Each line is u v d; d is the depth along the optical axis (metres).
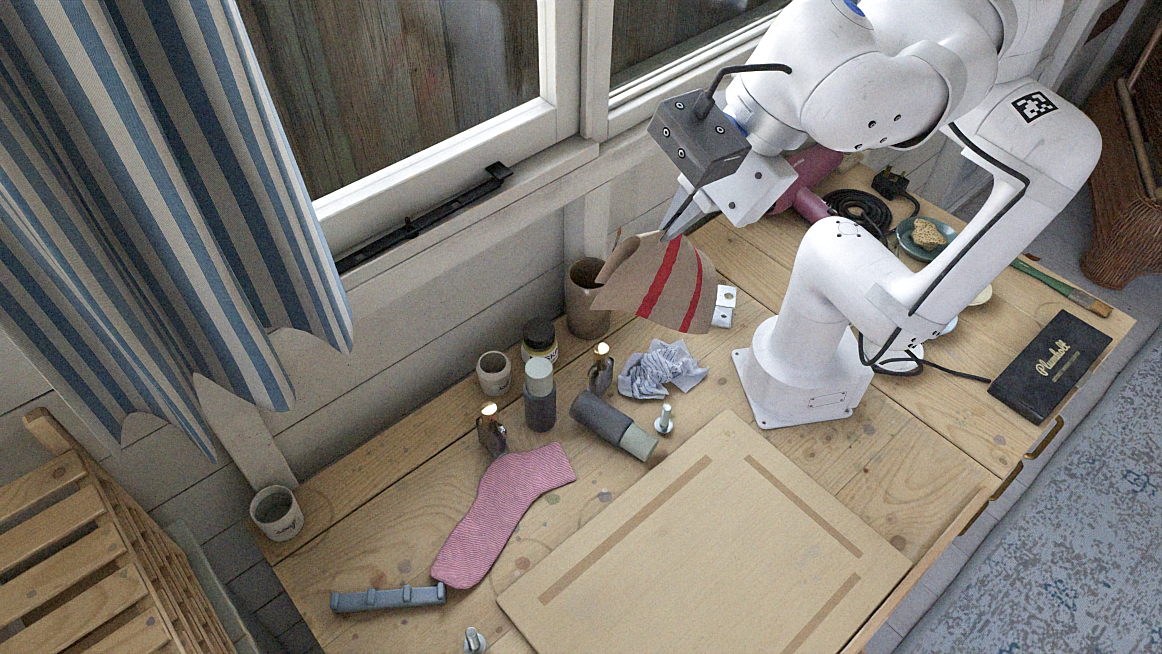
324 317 0.652
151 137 0.428
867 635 0.778
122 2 0.458
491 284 0.990
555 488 0.894
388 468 0.906
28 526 0.525
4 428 0.637
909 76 0.524
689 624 0.784
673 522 0.859
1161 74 2.149
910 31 0.567
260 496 0.830
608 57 0.843
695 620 0.787
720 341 1.049
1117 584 1.583
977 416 0.975
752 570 0.824
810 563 0.831
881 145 0.567
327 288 0.622
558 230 1.021
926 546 0.856
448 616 0.793
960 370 1.024
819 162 1.220
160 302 0.592
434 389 1.044
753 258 1.159
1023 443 0.950
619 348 1.036
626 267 0.709
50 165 0.456
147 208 0.479
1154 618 1.538
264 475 0.835
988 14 0.590
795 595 0.807
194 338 0.612
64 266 0.433
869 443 0.945
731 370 1.016
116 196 0.490
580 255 1.027
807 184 1.202
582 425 0.953
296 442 0.910
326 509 0.870
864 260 0.759
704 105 0.552
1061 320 1.056
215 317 0.557
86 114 0.431
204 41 0.450
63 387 0.544
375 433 1.012
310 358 0.840
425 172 0.772
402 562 0.830
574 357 1.026
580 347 1.036
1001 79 0.660
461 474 0.903
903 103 0.528
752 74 0.577
